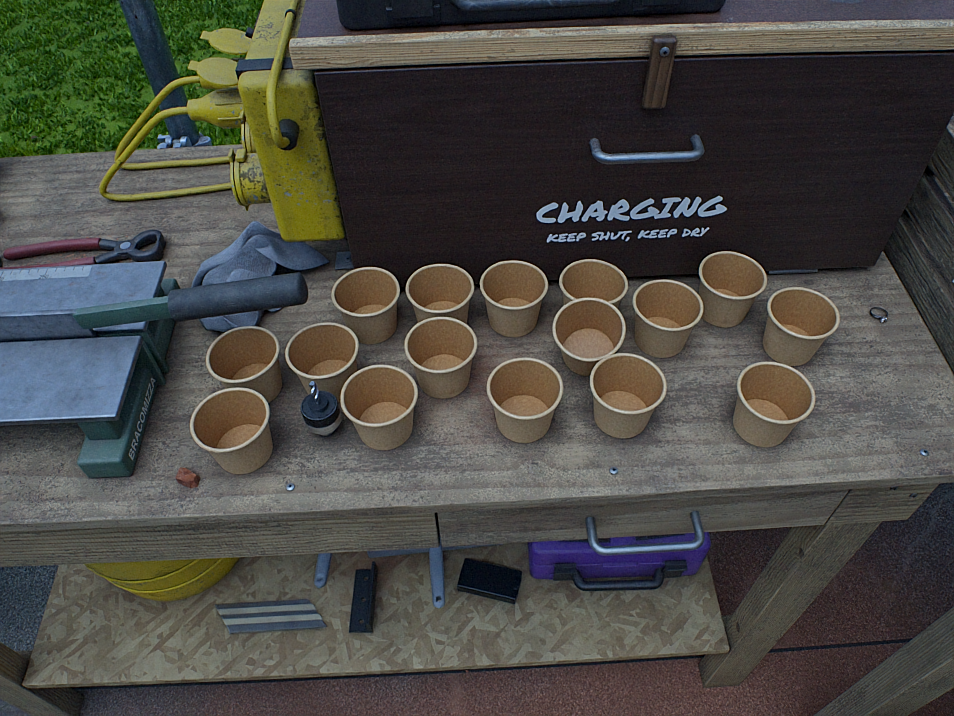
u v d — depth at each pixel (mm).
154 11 1112
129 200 990
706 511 772
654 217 802
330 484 714
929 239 867
